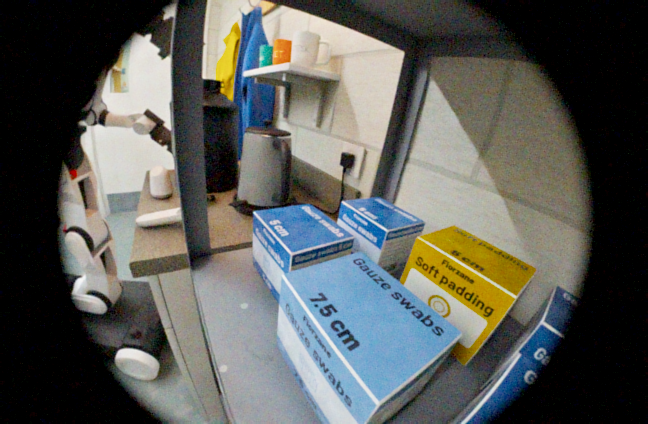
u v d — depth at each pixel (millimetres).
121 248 1685
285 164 516
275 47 685
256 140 545
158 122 942
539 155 297
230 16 1532
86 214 786
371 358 145
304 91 802
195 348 555
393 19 336
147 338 912
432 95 423
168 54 520
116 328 935
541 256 310
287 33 852
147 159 2063
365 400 128
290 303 200
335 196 691
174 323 488
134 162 2010
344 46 601
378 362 143
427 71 413
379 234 356
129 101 1771
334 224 334
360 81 574
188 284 467
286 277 205
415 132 468
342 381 146
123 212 2132
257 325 276
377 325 171
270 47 769
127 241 1777
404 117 474
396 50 472
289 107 910
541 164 297
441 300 274
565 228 279
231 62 1149
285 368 233
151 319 1010
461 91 377
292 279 204
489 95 340
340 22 321
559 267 289
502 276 235
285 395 207
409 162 493
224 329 263
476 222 391
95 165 1812
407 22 337
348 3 305
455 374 246
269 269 314
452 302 262
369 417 128
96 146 1764
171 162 2197
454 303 260
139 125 893
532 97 289
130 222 2033
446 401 216
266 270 325
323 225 327
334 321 169
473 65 350
